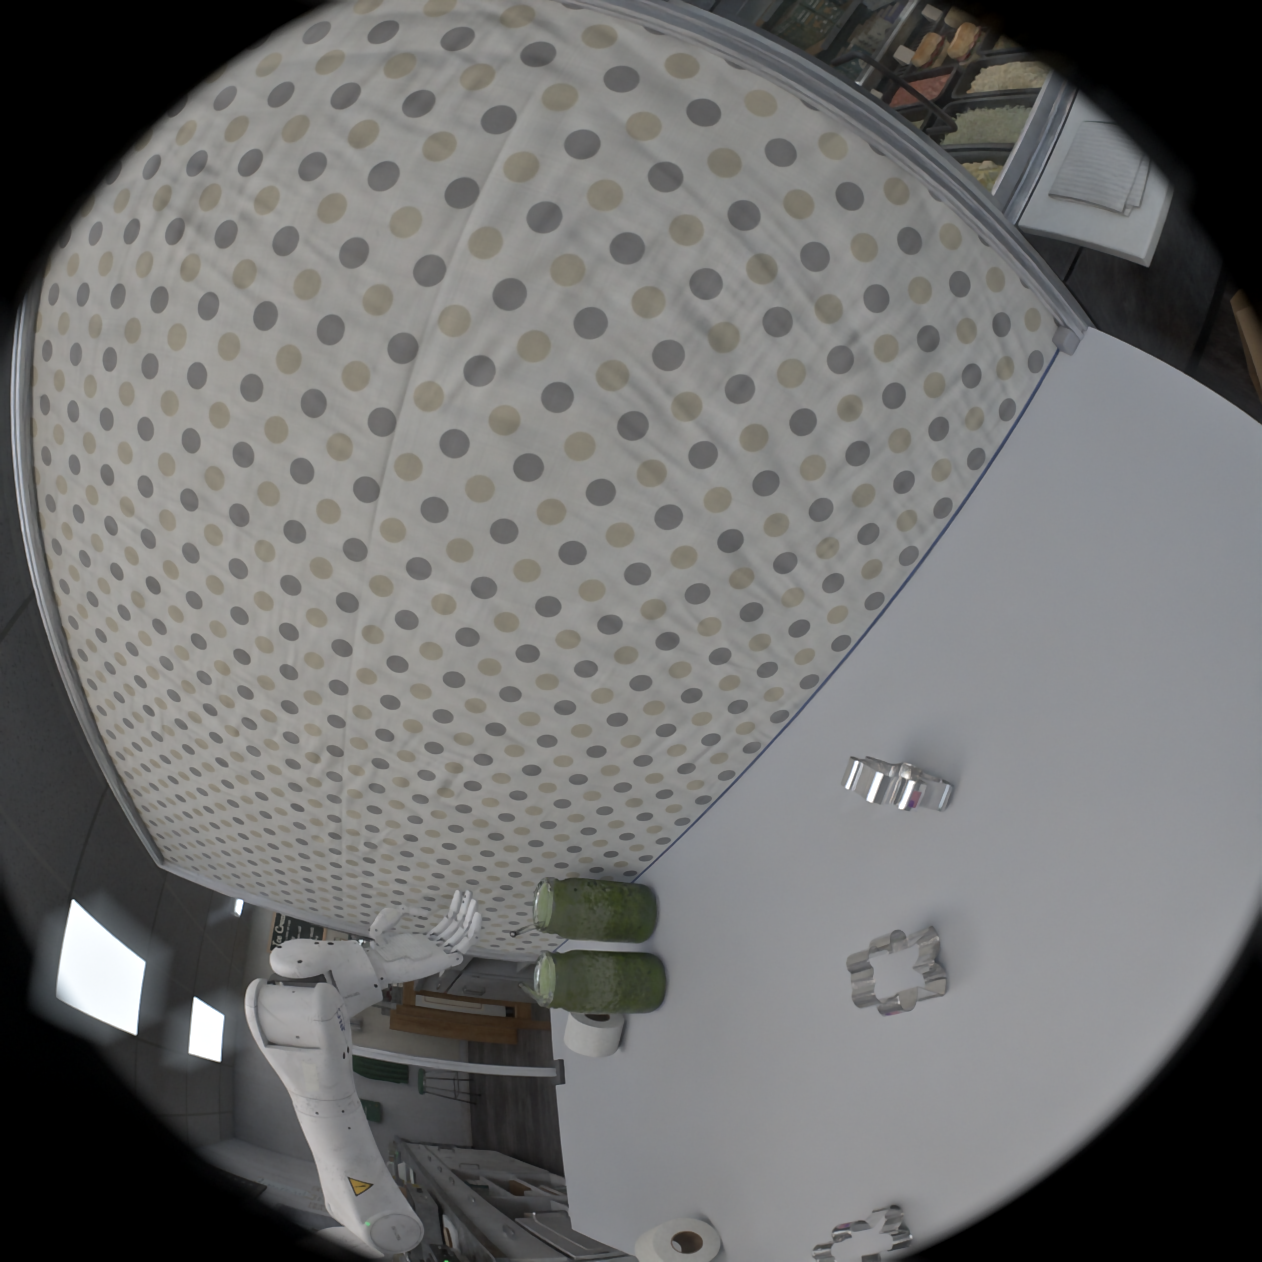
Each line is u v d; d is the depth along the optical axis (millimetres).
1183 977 130
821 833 501
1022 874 289
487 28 170
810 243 294
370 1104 3444
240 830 674
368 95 188
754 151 250
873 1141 268
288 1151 2512
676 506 418
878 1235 182
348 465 361
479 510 401
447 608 454
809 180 263
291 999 356
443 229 267
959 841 353
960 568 430
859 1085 320
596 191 265
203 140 163
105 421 279
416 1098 3854
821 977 423
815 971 433
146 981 1701
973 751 369
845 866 456
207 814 644
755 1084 424
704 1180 395
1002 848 314
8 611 812
